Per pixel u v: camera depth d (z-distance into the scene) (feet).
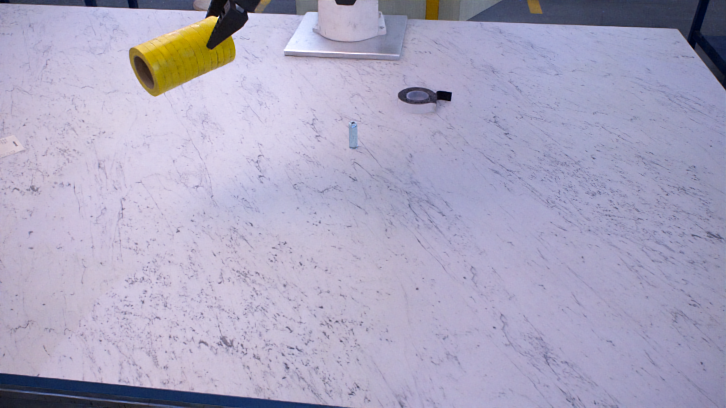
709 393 2.283
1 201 3.288
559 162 3.580
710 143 3.747
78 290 2.737
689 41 11.667
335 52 4.808
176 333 2.530
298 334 2.523
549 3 14.557
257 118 4.031
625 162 3.577
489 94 4.303
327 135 3.847
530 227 3.088
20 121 4.009
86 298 2.696
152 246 2.980
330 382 2.329
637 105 4.157
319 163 3.582
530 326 2.553
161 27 5.393
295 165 3.566
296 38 5.043
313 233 3.056
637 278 2.785
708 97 4.249
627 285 2.748
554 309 2.631
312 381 2.333
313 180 3.439
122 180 3.446
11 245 2.991
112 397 2.464
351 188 3.373
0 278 2.802
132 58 2.886
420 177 3.459
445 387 2.308
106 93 4.339
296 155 3.655
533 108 4.129
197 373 2.365
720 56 10.401
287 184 3.408
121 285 2.761
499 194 3.322
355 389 2.302
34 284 2.769
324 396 2.278
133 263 2.881
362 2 4.877
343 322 2.575
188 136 3.843
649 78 4.502
